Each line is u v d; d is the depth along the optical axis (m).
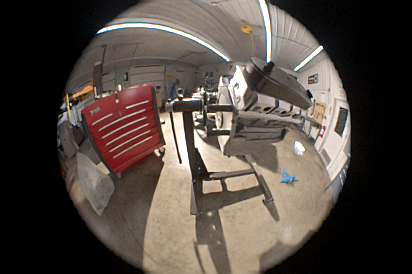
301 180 0.633
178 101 0.447
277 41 0.879
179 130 2.151
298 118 0.253
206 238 0.373
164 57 3.618
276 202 0.554
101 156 0.457
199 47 2.953
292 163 1.003
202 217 0.576
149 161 1.191
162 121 1.235
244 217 0.527
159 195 0.742
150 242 0.220
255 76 0.172
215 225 0.496
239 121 0.392
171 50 2.918
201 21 0.945
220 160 1.278
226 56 4.022
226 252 0.212
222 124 0.503
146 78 4.494
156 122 1.088
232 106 0.313
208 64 6.185
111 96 0.448
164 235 0.347
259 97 0.207
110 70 1.858
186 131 0.538
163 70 5.292
